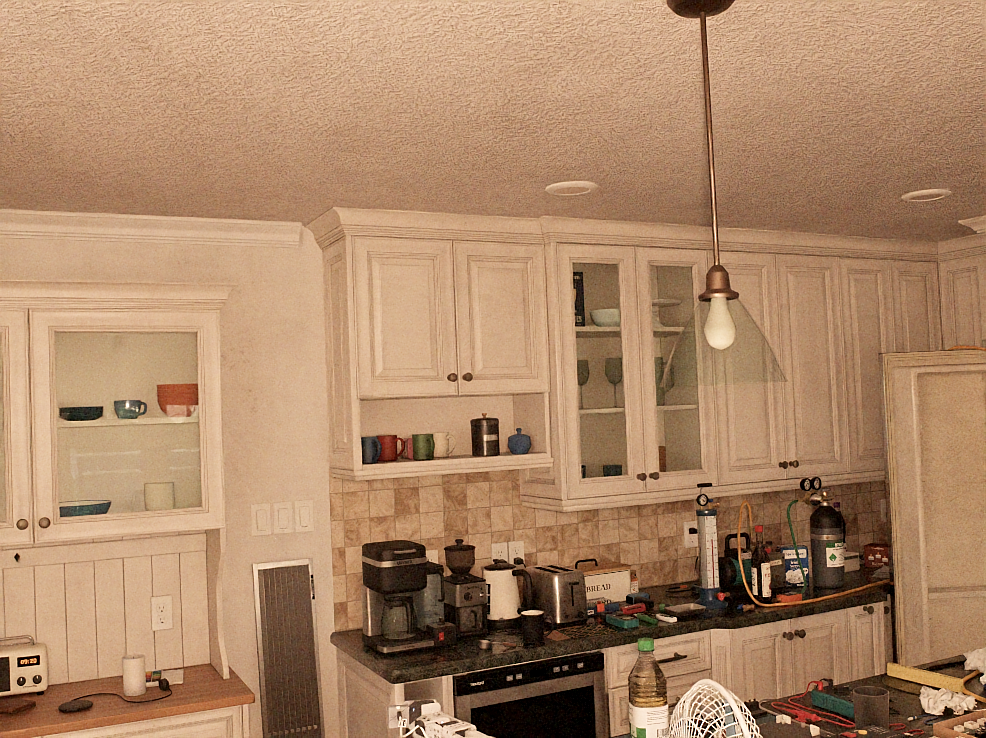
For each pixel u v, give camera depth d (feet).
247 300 11.508
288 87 6.850
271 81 6.710
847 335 14.300
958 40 6.385
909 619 12.624
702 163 9.540
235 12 5.530
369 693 10.671
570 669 10.837
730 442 13.233
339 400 11.420
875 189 11.024
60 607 10.372
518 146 8.668
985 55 6.687
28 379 9.508
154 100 6.984
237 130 7.817
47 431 9.566
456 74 6.736
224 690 9.919
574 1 5.584
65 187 9.402
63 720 9.037
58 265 10.592
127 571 10.700
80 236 10.676
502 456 11.888
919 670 8.580
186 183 9.482
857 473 14.220
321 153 8.623
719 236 13.174
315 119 7.623
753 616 11.724
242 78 6.622
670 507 14.047
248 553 11.352
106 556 10.562
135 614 10.711
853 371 14.301
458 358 11.614
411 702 5.712
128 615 10.678
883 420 12.932
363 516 11.978
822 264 14.147
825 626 12.359
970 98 7.677
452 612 11.253
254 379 11.496
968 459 12.772
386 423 12.140
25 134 7.630
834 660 12.420
